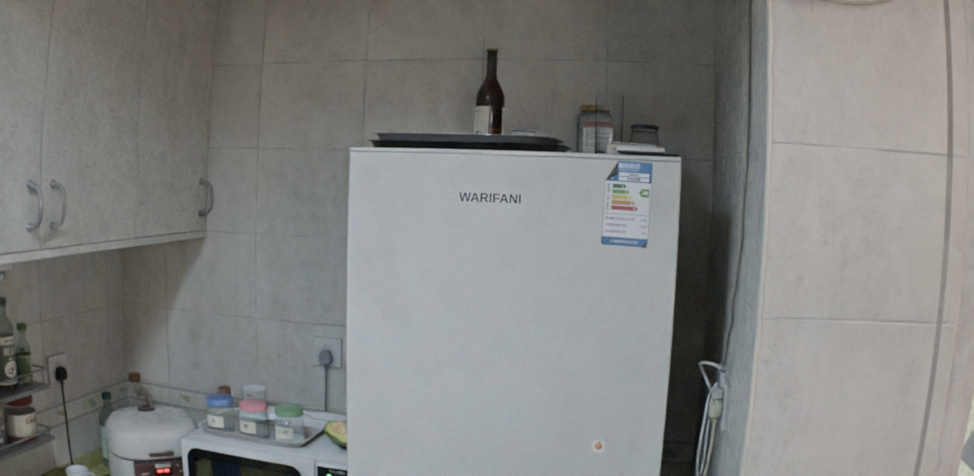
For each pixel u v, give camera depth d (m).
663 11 2.034
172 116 2.094
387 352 1.527
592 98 2.085
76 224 1.700
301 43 2.233
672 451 2.098
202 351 2.357
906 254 1.061
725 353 1.485
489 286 1.481
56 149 1.608
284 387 2.307
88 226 1.748
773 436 1.115
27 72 1.479
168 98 2.065
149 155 1.996
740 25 1.443
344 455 1.747
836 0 1.047
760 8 1.164
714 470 1.513
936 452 1.063
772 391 1.112
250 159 2.284
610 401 1.450
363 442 1.550
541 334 1.468
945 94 1.033
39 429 1.962
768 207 1.096
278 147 2.264
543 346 1.468
